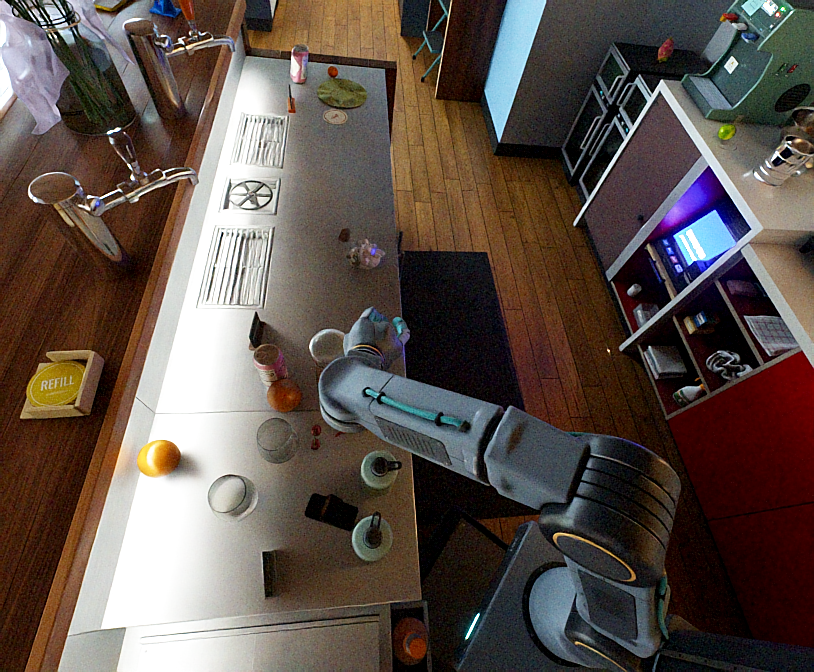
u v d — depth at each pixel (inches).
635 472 13.53
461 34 116.36
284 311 43.59
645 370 88.56
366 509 34.76
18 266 34.12
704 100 72.48
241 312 42.87
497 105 118.75
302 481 35.25
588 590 18.43
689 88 75.71
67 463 27.16
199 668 31.15
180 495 33.55
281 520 33.54
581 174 113.06
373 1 161.07
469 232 103.11
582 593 19.44
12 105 43.80
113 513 30.20
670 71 91.48
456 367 82.90
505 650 28.79
